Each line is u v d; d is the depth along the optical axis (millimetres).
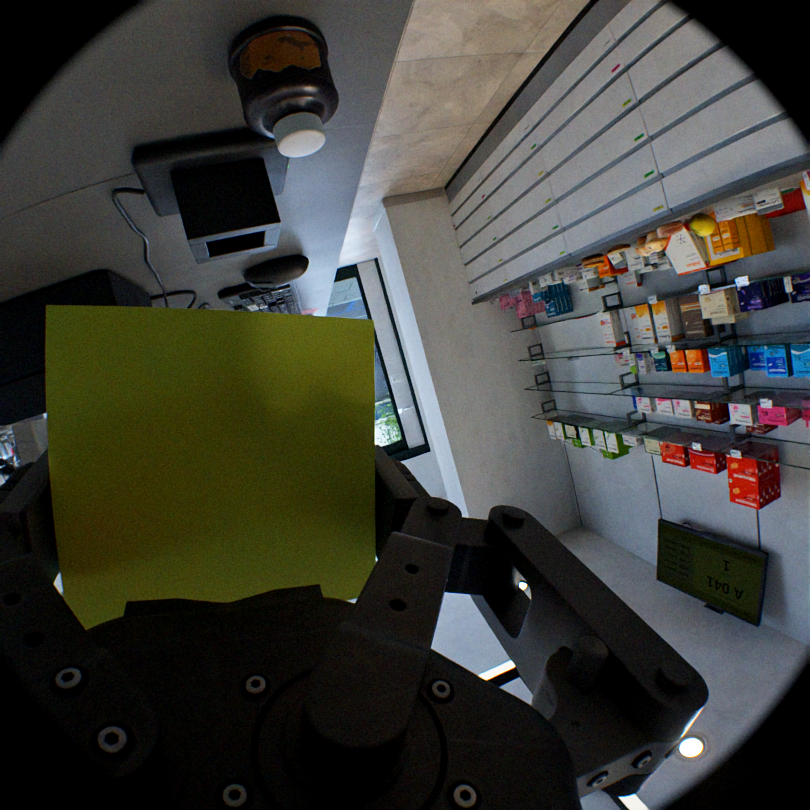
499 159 2301
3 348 431
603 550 3109
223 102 254
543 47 1638
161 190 309
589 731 56
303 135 219
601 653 62
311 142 227
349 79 270
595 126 1572
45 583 51
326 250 680
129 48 178
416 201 3101
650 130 1341
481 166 2508
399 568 69
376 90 291
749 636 1875
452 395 3260
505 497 3416
